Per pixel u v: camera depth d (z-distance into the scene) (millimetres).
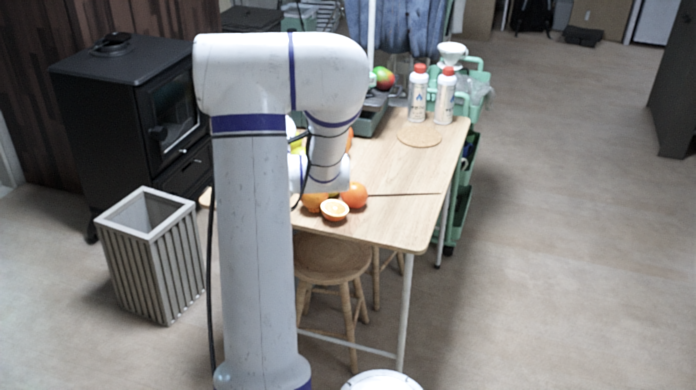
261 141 854
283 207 886
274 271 875
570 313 2337
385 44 2767
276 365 885
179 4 3101
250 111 846
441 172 1853
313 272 1844
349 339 1995
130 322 2252
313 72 850
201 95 848
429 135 2044
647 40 5000
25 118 2805
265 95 854
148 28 2891
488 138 3578
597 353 2166
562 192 3083
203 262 2338
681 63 3302
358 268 1864
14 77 2681
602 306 2373
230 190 859
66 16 2399
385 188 1769
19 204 2898
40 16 2441
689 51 3185
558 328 2267
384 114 2198
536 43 5072
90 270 2498
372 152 1953
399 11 2653
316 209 1640
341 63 856
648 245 2716
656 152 3469
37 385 2000
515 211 2928
